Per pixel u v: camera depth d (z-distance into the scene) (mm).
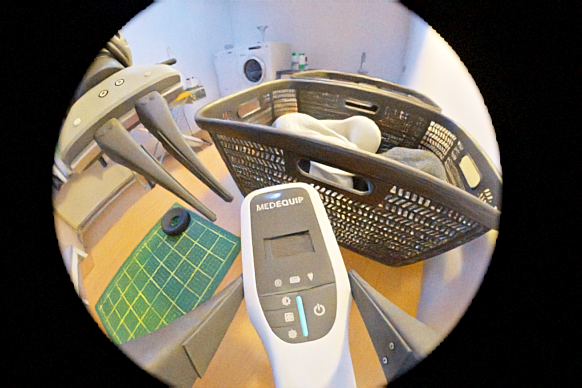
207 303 55
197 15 1382
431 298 201
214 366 170
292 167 211
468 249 161
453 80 281
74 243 873
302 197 113
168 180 79
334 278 75
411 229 167
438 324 139
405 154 294
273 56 1636
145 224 396
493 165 115
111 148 62
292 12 1443
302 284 76
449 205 100
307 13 1379
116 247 335
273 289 76
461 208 92
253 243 95
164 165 1970
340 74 665
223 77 2198
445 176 237
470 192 166
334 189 198
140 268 297
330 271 78
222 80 2254
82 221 1110
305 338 56
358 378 138
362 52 1461
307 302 69
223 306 58
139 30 926
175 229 354
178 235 368
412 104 300
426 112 287
